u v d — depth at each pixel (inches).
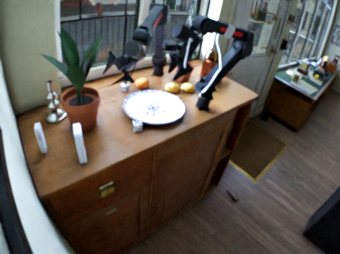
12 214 4.52
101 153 27.07
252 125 110.41
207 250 54.52
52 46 29.34
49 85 27.68
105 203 30.70
